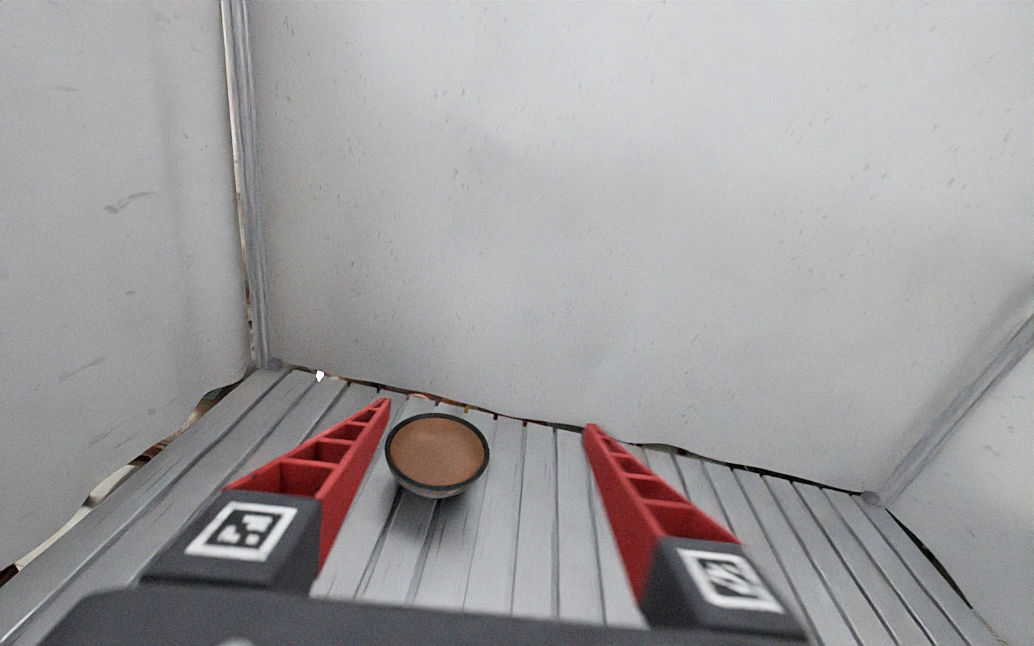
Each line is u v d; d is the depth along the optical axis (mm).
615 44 520
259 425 647
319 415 690
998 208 561
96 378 481
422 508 574
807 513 708
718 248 613
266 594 61
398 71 558
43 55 366
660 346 691
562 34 526
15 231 371
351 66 561
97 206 439
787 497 733
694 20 503
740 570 88
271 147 626
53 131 386
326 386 757
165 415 584
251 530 79
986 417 641
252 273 682
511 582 520
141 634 53
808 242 607
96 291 458
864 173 559
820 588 584
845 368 682
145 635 53
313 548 89
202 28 508
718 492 712
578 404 772
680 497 115
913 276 608
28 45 354
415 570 507
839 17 487
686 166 581
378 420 140
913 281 611
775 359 684
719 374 720
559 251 639
